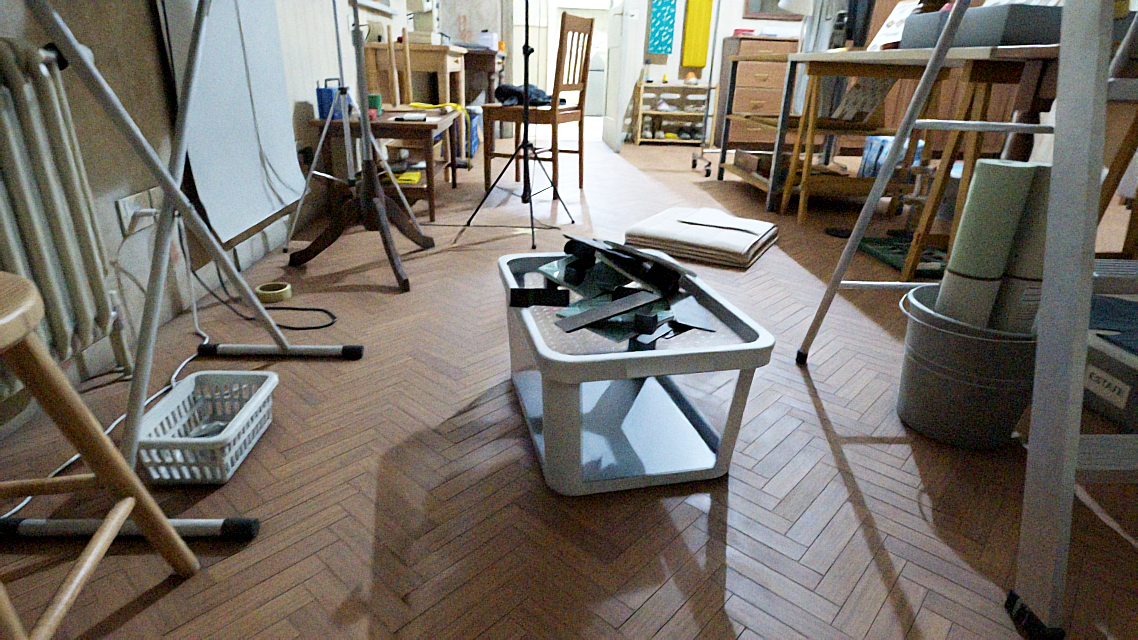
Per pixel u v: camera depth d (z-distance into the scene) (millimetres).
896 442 1226
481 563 893
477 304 1843
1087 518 1029
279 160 2275
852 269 2312
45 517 944
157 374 1377
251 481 1045
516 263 1371
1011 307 1168
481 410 1285
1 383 995
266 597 822
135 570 855
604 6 9239
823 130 3078
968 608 845
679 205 3281
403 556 900
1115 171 1937
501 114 3253
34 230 1031
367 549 910
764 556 925
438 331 1650
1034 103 1530
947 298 1181
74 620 775
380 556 898
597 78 8536
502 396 1342
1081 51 773
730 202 3405
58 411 667
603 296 1167
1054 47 1399
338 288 1929
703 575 886
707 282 2109
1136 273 770
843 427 1272
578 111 3422
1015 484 1110
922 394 1231
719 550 934
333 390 1340
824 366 1535
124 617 783
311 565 877
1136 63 1265
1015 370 1119
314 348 1475
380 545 919
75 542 899
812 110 2821
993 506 1051
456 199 3223
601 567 894
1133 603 861
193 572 850
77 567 643
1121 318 1450
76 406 679
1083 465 775
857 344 1668
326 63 2870
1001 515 1029
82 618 779
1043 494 797
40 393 650
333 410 1264
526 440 1189
